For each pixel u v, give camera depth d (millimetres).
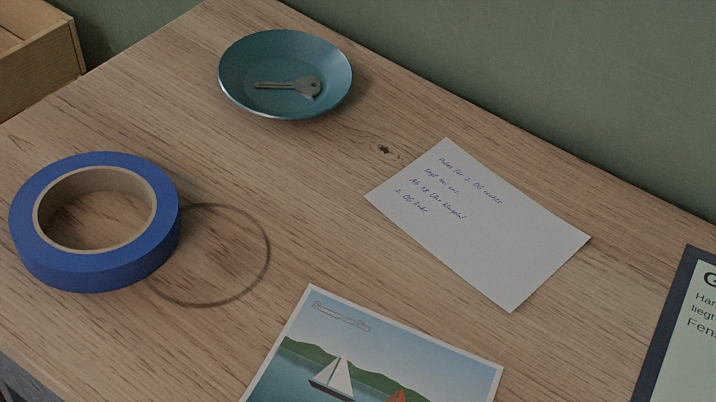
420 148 659
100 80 678
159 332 522
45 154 617
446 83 723
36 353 506
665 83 594
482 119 689
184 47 717
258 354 517
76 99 660
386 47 742
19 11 1016
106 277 526
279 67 705
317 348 523
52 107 651
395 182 629
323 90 689
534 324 552
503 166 653
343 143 654
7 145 619
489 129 681
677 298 577
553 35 626
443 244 592
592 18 597
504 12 640
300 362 515
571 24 611
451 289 565
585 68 626
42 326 518
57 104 654
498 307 559
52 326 519
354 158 644
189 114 661
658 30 573
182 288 546
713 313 571
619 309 567
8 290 534
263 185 615
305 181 622
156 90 676
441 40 697
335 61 700
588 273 586
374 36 743
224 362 511
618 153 656
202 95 677
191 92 679
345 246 583
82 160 581
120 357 508
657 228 622
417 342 533
